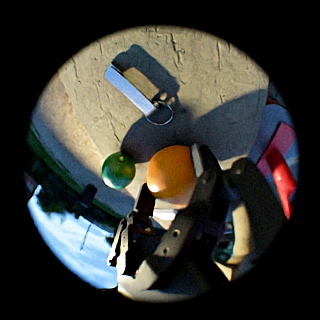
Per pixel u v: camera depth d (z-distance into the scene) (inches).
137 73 2.79
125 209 117.24
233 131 3.59
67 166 68.66
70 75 2.68
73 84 3.11
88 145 37.13
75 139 36.27
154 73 2.73
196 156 2.77
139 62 2.44
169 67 2.47
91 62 2.34
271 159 11.30
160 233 2.06
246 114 2.84
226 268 11.76
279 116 7.38
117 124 4.82
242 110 2.80
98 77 2.94
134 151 6.07
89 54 2.01
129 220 3.55
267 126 9.48
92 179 68.12
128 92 3.02
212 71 2.20
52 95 19.27
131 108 4.01
